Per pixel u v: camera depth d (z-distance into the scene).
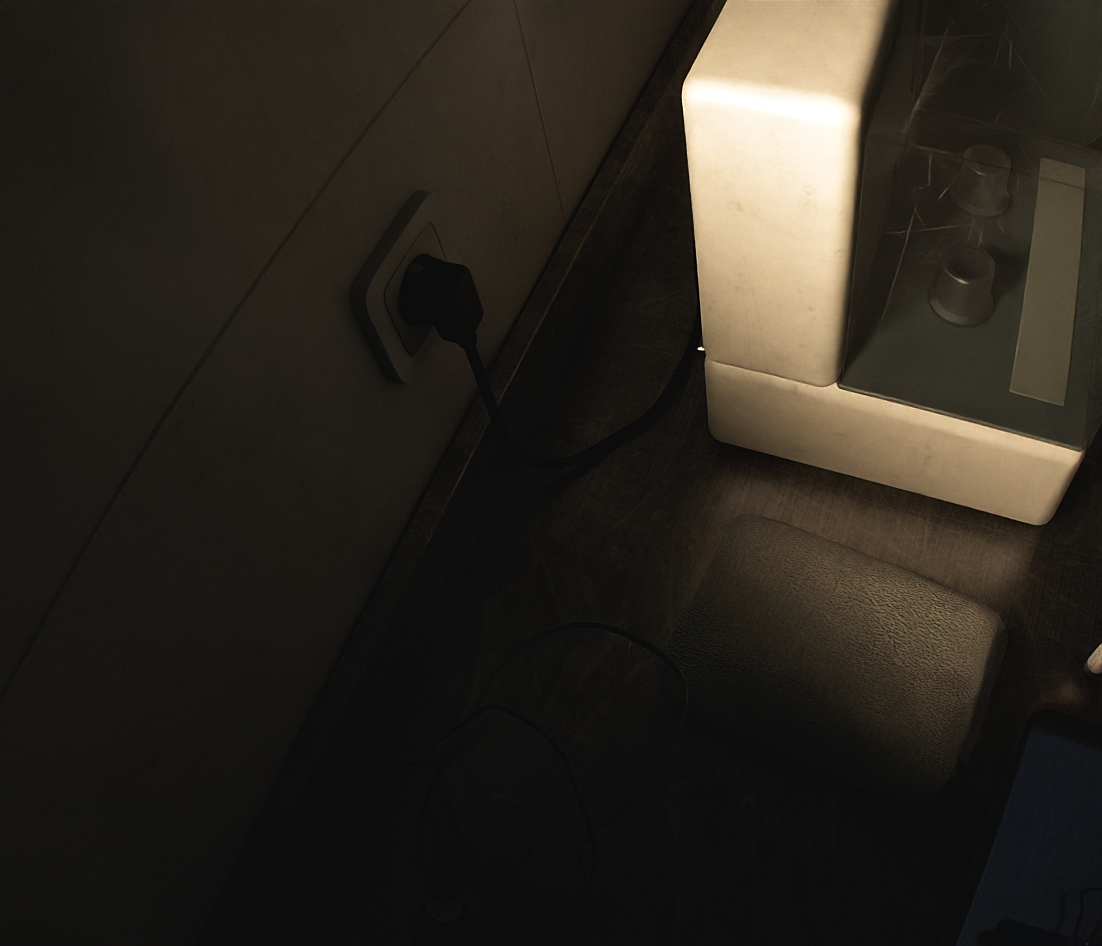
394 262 0.508
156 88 0.334
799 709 0.548
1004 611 0.592
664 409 0.714
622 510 0.678
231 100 0.373
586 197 0.741
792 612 0.571
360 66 0.446
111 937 0.425
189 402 0.404
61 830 0.381
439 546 0.626
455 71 0.526
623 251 0.800
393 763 0.611
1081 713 0.532
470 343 0.561
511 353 0.674
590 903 0.546
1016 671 0.570
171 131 0.348
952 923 0.486
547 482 0.699
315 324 0.475
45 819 0.370
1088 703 0.550
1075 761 0.532
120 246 0.343
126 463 0.377
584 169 0.734
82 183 0.316
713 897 0.536
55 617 0.357
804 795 0.558
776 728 0.556
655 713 0.601
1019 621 0.587
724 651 0.569
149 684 0.422
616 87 0.749
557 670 0.626
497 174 0.607
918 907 0.510
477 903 0.556
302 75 0.409
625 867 0.554
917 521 0.635
